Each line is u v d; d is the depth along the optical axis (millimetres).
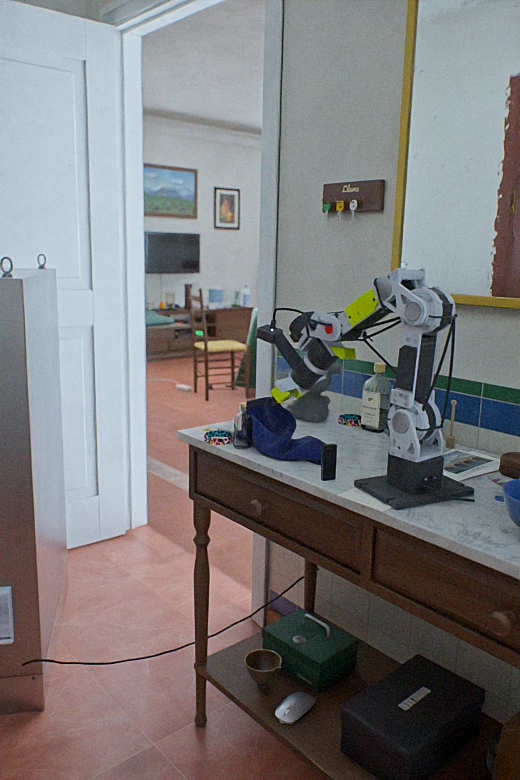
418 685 1460
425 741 1293
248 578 2502
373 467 1336
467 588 1024
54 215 2417
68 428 2599
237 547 2760
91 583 2436
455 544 1006
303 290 1869
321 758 1385
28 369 1590
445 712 1376
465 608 1031
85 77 2406
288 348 1371
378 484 1200
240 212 8315
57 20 2301
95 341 2603
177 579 2481
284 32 1807
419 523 1064
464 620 1039
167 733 1693
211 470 1518
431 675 1496
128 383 2778
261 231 1958
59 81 2344
